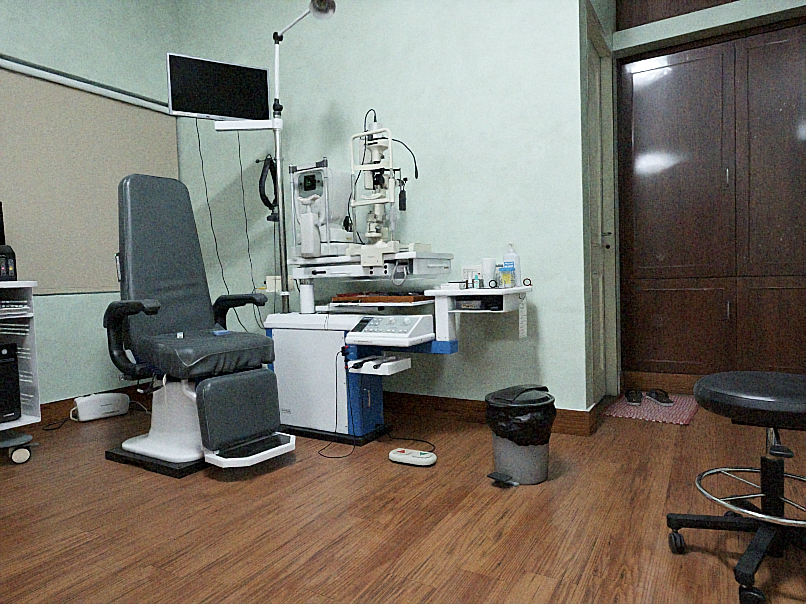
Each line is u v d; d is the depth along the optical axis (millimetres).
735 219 3030
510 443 1913
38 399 2421
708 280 3099
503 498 1810
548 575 1342
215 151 3673
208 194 3737
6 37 2868
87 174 3302
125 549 1549
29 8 2966
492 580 1329
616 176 3275
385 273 2394
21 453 2339
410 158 2868
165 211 2559
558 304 2496
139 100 3557
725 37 2985
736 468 1483
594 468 2055
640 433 2472
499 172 2610
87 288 3291
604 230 3201
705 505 1705
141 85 3546
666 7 3132
